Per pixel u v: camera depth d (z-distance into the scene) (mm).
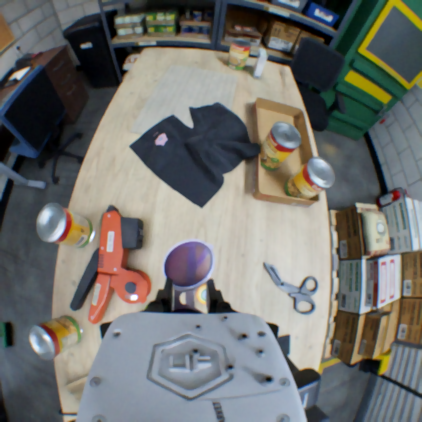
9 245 1062
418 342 414
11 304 876
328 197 1456
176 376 54
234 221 397
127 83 536
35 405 484
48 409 511
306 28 1064
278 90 577
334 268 1095
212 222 392
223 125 454
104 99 1677
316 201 392
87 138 1486
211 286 158
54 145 1237
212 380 52
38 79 658
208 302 149
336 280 1063
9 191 1213
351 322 794
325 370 894
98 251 324
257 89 565
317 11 754
